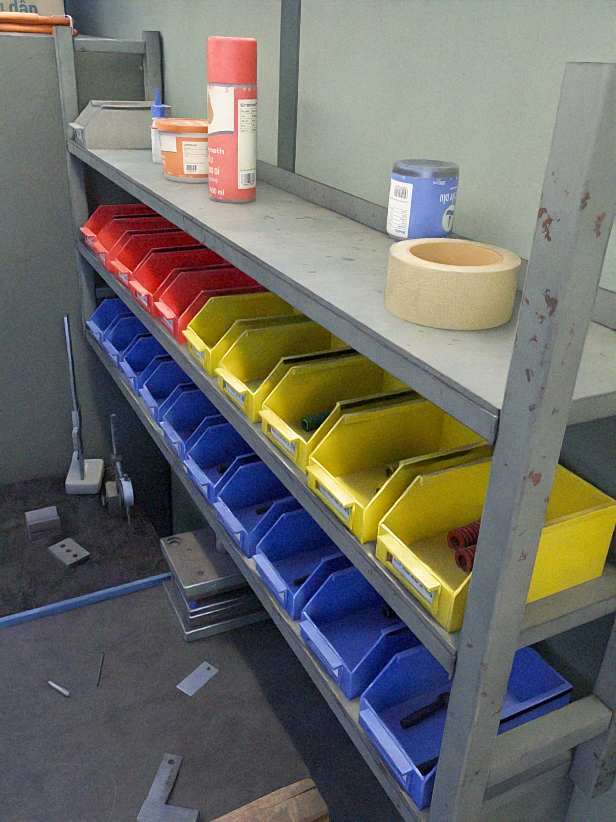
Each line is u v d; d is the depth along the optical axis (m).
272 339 0.960
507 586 0.495
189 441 1.153
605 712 0.652
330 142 0.986
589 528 0.607
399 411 0.762
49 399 1.783
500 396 0.493
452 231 0.794
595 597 0.622
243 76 0.948
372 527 0.671
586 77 0.364
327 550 0.981
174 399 1.261
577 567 0.624
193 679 1.065
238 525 0.970
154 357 1.468
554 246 0.400
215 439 1.139
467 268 0.592
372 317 0.623
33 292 1.661
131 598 1.213
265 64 1.115
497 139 0.712
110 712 1.011
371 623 0.862
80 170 1.524
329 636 0.840
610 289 0.624
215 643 1.131
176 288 1.156
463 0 0.722
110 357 1.512
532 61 0.658
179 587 1.109
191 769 0.938
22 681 1.052
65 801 0.894
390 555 0.633
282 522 0.933
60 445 1.846
